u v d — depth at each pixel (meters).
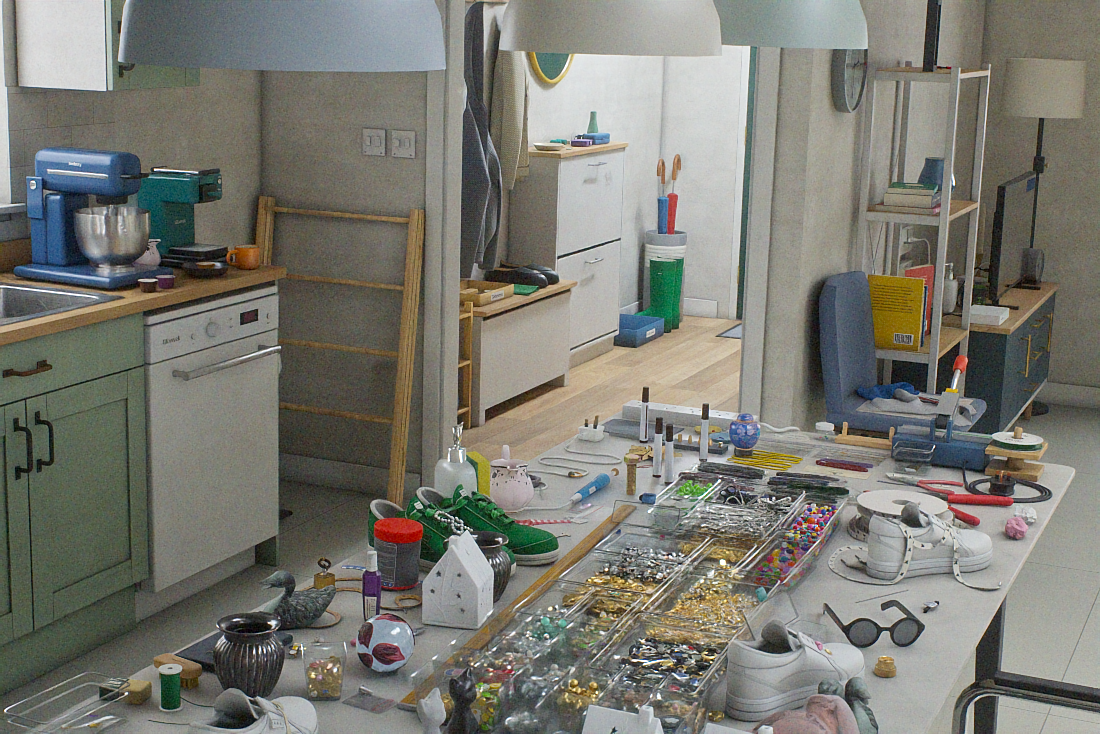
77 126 4.943
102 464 4.306
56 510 4.163
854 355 5.510
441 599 2.517
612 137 8.710
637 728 1.916
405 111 5.577
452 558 2.501
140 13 1.488
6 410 3.951
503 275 7.374
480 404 6.841
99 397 4.255
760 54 5.041
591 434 3.619
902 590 2.741
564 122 8.137
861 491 3.300
